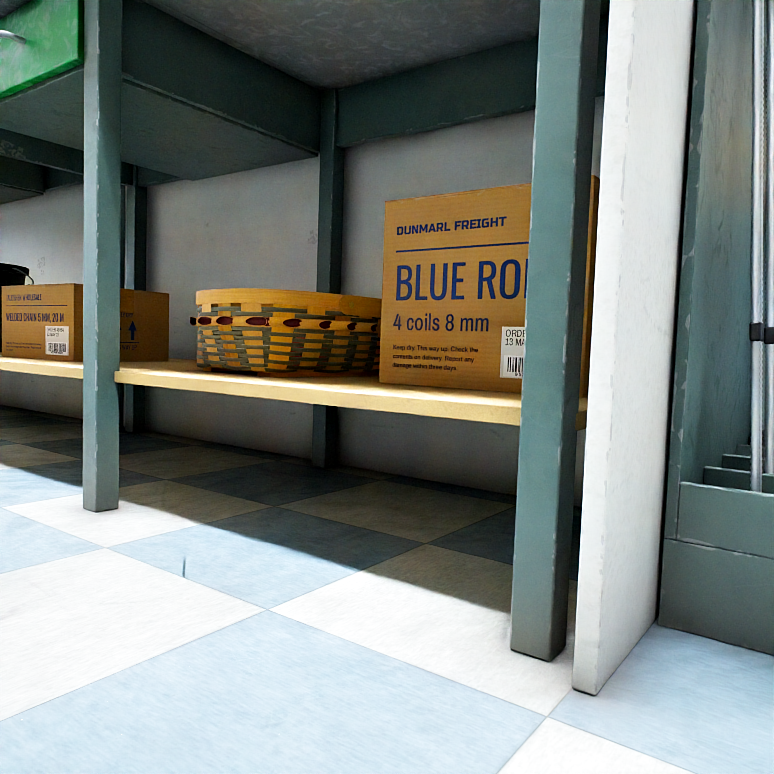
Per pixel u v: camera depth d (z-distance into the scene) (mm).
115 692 496
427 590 727
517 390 813
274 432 1599
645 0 496
